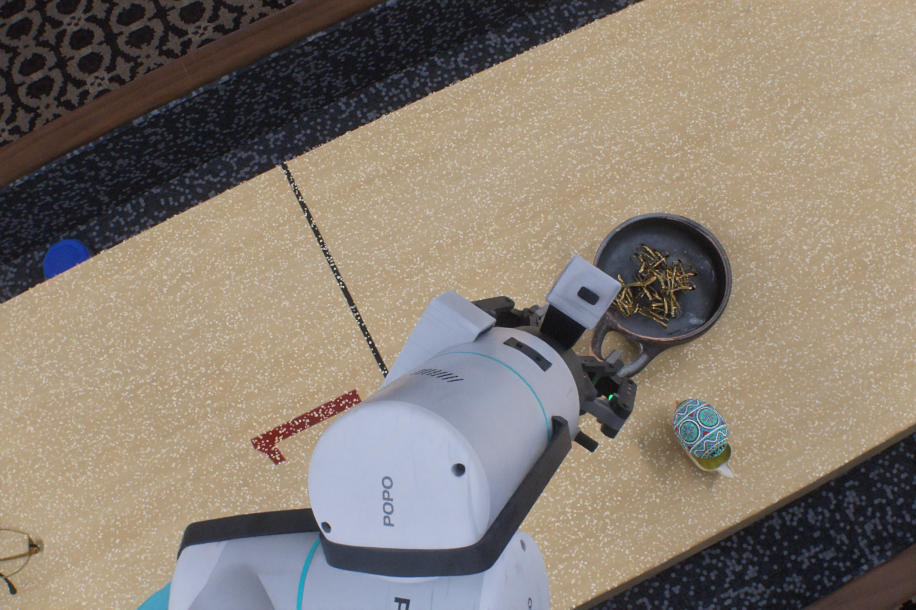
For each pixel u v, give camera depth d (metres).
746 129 1.227
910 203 1.189
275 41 1.241
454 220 1.216
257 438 1.157
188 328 1.198
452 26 1.345
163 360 1.190
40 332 1.209
